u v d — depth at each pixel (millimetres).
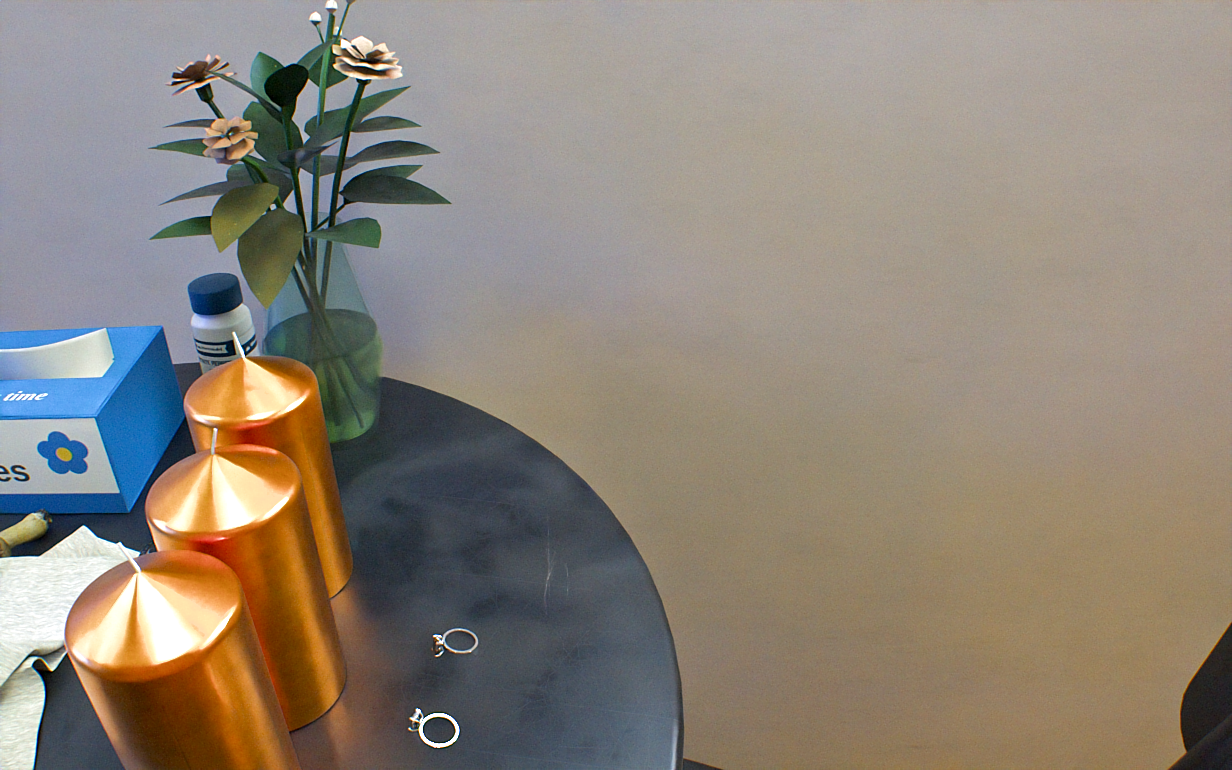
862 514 860
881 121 673
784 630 942
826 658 961
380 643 503
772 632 944
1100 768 1048
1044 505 846
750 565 898
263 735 368
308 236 599
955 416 801
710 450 831
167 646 323
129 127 700
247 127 502
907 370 780
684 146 691
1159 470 820
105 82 681
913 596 911
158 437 647
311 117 691
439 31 655
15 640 486
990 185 693
